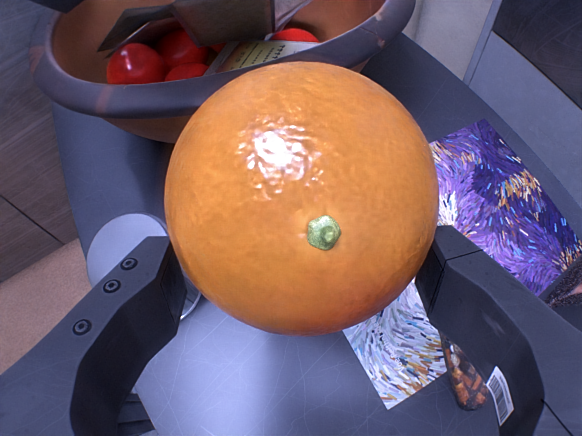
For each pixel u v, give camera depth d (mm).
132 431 371
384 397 273
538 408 57
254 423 268
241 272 82
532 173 368
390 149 80
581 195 508
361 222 78
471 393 253
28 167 817
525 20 450
